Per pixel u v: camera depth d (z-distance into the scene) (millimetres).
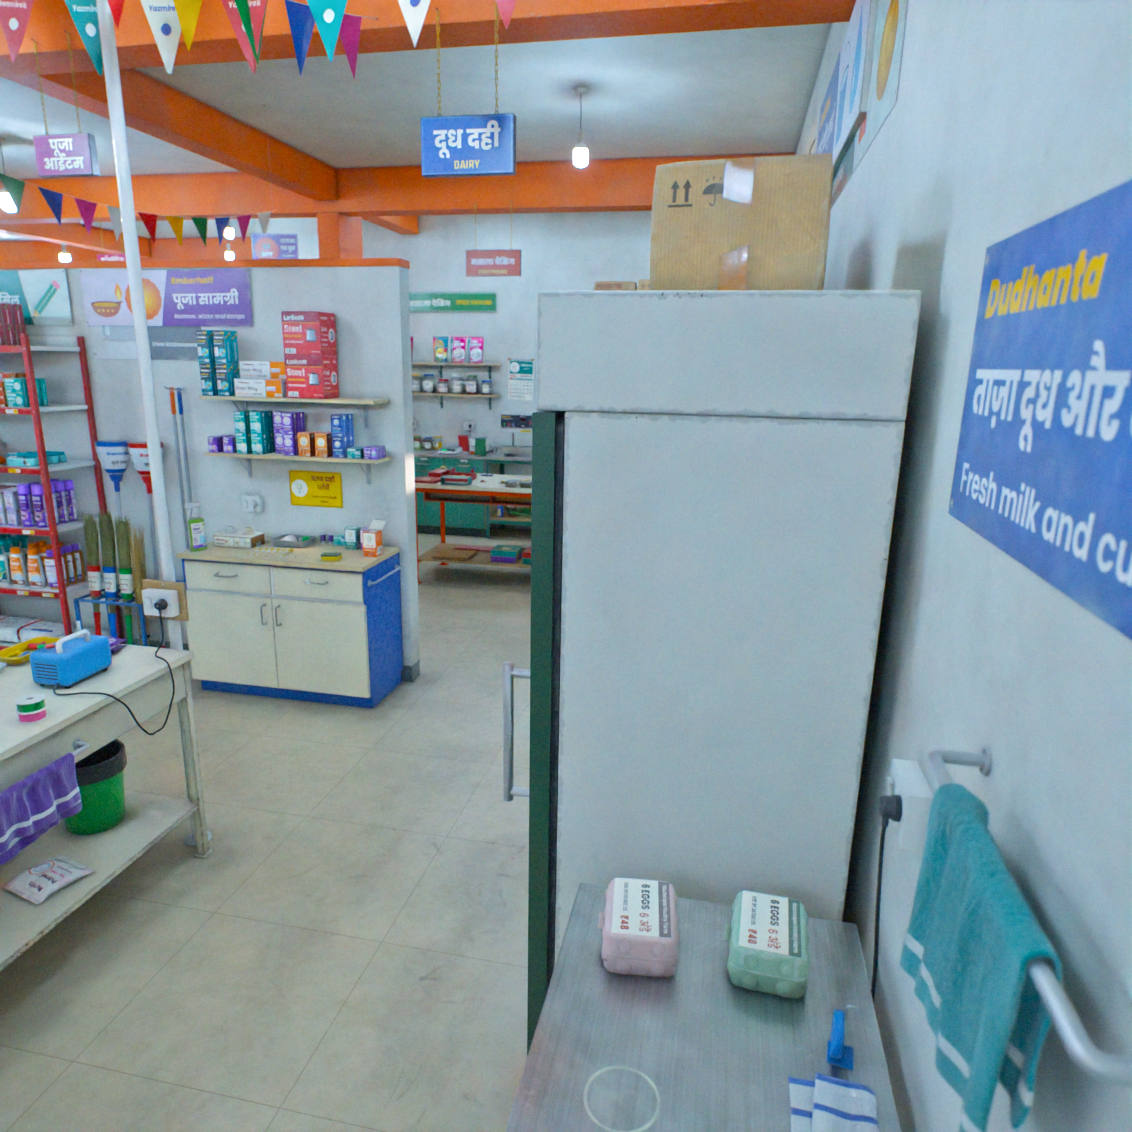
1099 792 656
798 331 1275
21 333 4338
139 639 4920
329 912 2667
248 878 2834
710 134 5387
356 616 4041
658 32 2921
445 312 8411
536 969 1694
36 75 3755
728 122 5114
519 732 3988
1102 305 707
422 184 6408
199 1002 2286
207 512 4595
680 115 4988
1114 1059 518
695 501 1377
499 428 8598
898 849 1311
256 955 2470
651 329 1322
